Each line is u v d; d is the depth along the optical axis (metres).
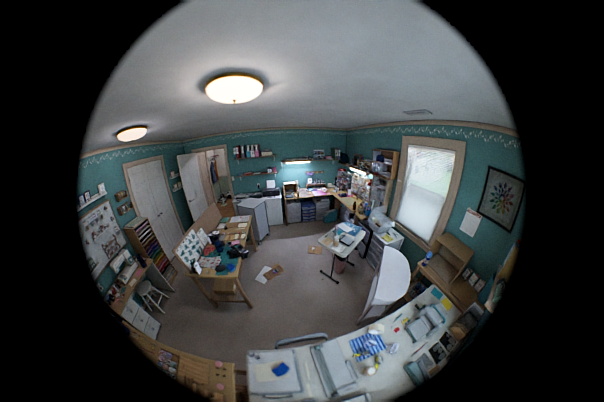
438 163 1.229
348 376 0.347
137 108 0.422
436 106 0.722
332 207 3.858
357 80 0.682
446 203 1.142
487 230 0.563
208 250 1.389
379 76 0.573
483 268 0.505
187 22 0.110
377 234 1.928
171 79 0.372
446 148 1.060
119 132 0.513
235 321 1.200
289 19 0.226
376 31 0.233
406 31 0.175
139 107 0.429
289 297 1.624
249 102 1.102
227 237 1.690
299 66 0.560
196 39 0.206
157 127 1.014
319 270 2.082
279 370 0.412
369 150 2.655
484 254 0.544
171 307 1.069
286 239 2.884
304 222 3.523
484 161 0.593
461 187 0.929
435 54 0.209
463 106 0.475
